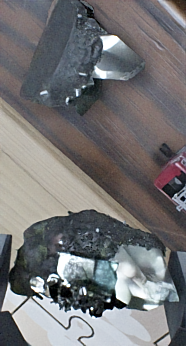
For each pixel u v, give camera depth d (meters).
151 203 0.333
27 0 0.307
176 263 0.209
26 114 0.336
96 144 0.329
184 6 0.290
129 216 0.338
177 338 0.157
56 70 0.278
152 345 0.364
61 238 0.208
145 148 0.320
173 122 0.308
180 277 0.200
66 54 0.276
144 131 0.315
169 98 0.303
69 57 0.276
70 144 0.335
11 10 0.312
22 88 0.301
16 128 0.330
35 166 0.337
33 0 0.306
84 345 0.385
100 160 0.332
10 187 0.358
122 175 0.332
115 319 0.365
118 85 0.309
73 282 0.204
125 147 0.323
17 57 0.323
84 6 0.287
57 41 0.283
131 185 0.332
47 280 0.204
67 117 0.328
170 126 0.309
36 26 0.311
